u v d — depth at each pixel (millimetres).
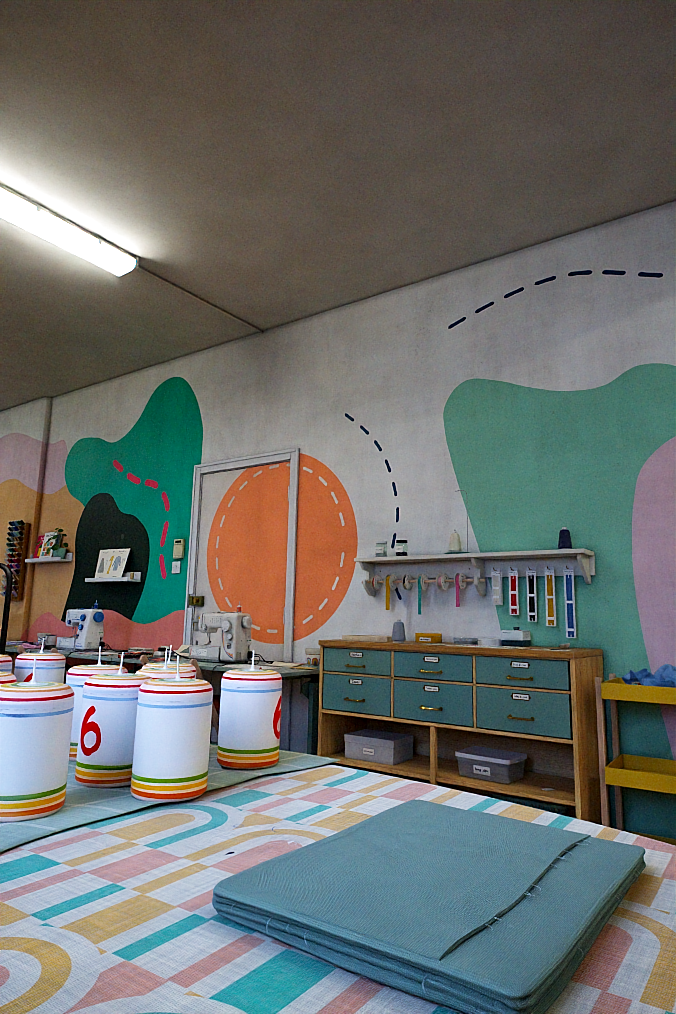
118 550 5209
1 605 6071
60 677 699
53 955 232
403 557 3499
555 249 3451
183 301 4246
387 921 232
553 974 210
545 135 2727
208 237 3519
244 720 511
